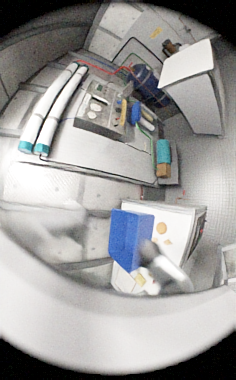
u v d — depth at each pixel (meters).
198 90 0.303
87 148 0.631
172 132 1.196
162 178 0.941
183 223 0.342
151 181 0.982
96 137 0.664
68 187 0.629
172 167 0.886
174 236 0.365
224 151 0.573
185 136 1.005
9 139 0.382
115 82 0.840
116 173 0.753
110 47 0.551
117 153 0.760
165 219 0.431
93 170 0.606
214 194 0.675
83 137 0.612
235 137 0.440
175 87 0.386
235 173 0.482
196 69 0.184
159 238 0.435
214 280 0.199
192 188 0.919
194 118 0.596
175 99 0.504
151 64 0.736
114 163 0.745
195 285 0.538
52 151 0.508
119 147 0.771
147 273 0.427
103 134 0.659
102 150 0.691
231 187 0.517
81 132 0.603
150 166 0.978
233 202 0.485
